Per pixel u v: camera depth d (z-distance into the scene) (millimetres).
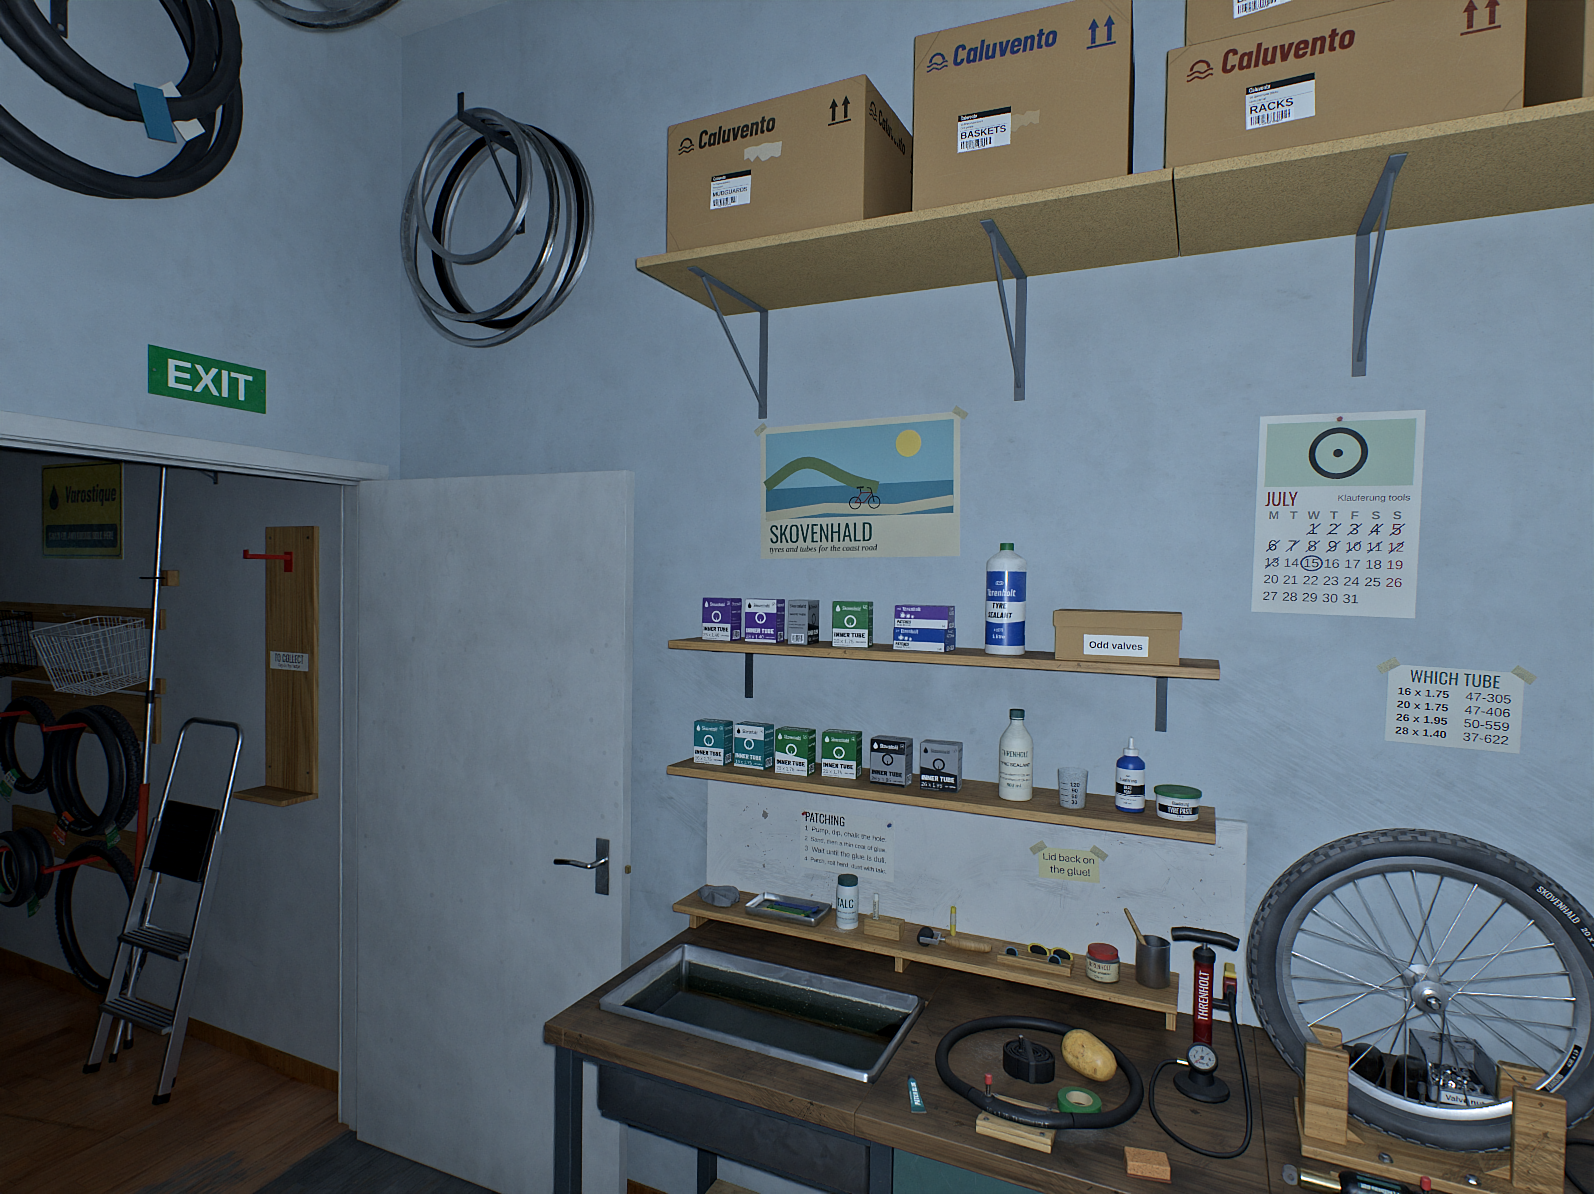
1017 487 2024
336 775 3018
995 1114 1474
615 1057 1717
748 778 2082
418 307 2822
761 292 2144
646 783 2473
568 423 2572
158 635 3442
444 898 2608
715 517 2366
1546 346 1614
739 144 1903
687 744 2414
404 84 2834
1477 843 1356
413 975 2663
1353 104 1427
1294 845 1797
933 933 2010
